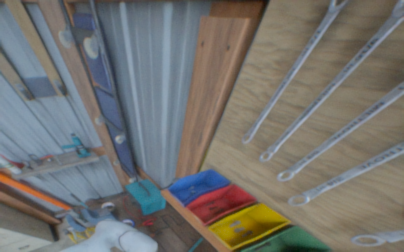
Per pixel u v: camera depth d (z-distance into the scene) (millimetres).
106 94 642
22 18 581
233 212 376
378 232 205
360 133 180
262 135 269
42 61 702
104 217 717
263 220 378
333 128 195
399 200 186
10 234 1173
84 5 520
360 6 138
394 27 125
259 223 395
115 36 485
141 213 868
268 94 228
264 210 357
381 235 202
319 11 155
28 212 1460
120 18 425
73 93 887
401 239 190
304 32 170
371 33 141
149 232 807
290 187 283
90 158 1125
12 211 1309
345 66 162
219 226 392
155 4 323
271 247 358
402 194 181
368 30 141
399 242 208
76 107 958
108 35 514
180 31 315
